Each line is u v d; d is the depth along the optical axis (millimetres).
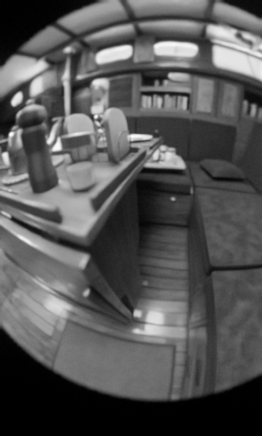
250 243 436
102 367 224
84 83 1143
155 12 340
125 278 352
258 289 271
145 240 1001
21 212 110
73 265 93
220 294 288
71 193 153
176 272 771
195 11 290
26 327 241
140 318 506
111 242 248
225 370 95
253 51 558
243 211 612
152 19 411
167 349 354
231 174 919
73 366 175
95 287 113
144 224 1158
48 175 150
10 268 513
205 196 752
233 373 80
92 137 295
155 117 1223
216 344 168
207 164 1043
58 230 103
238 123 1162
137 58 822
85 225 107
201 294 422
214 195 754
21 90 900
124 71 1004
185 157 1371
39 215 101
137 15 367
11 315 239
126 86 1107
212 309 266
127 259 367
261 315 195
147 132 1292
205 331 269
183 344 380
